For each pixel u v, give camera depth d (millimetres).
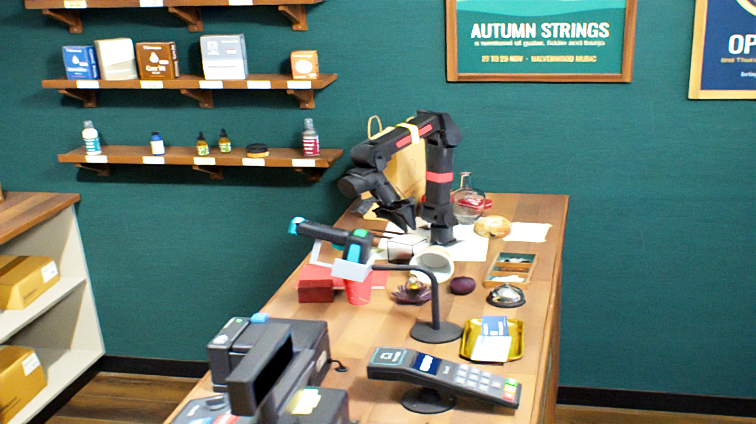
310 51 2810
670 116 2763
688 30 2649
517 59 2774
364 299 2159
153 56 2885
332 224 3151
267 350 1273
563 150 2875
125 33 3006
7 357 3170
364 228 2690
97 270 3434
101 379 3559
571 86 2785
